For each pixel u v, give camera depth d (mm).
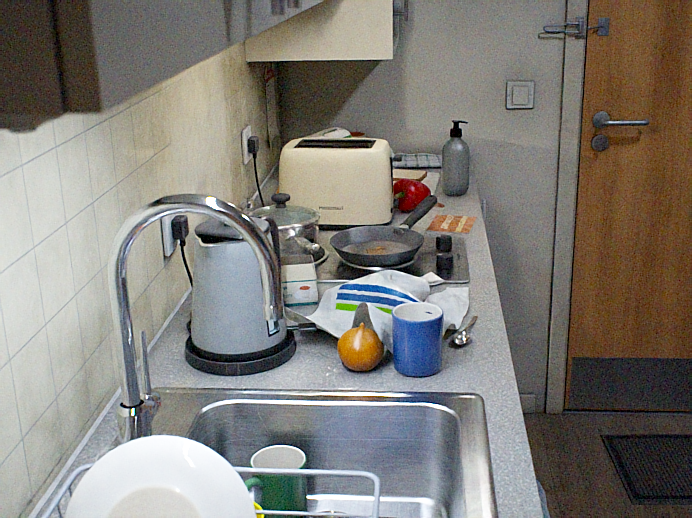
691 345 2994
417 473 1327
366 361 1382
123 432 1141
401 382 1369
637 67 2713
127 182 1397
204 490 836
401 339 1369
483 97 2780
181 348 1506
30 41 440
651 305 2959
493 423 1245
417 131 2832
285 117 2852
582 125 2784
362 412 1309
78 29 438
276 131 2756
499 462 1151
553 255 2929
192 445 858
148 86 526
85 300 1227
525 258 2940
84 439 1222
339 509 1317
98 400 1277
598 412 3103
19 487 1029
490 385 1353
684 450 2848
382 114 2823
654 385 3051
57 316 1134
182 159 1711
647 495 2622
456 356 1451
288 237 1834
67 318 1166
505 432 1221
